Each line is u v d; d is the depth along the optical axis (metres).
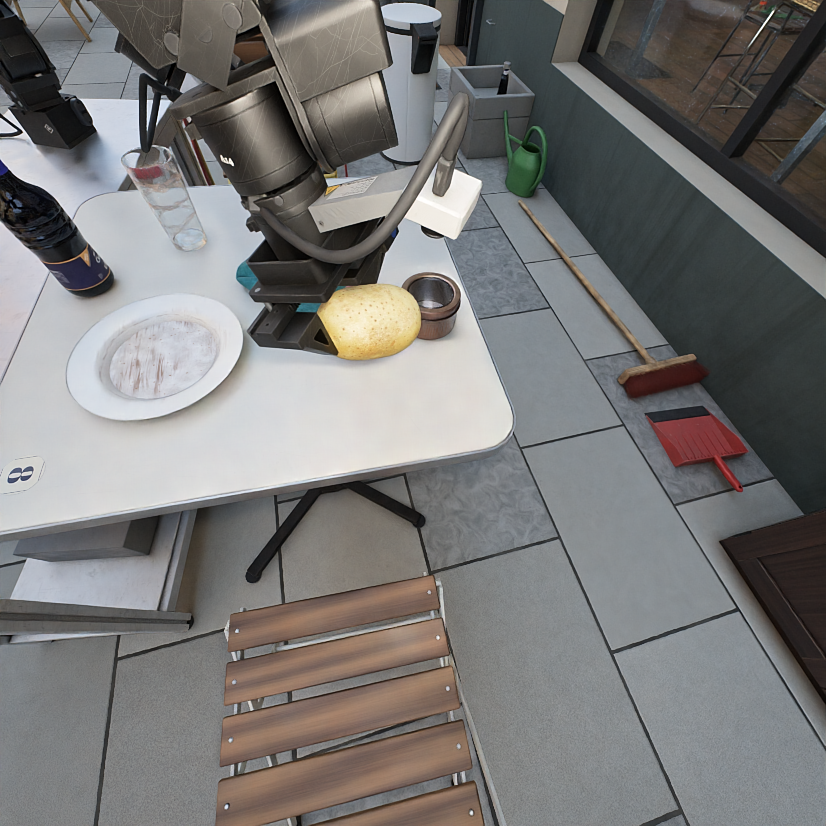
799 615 0.884
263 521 1.087
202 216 0.616
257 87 0.189
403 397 0.447
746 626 0.998
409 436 0.420
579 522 1.125
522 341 1.496
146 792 0.787
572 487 1.182
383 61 0.179
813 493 1.134
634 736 0.869
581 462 1.229
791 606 0.897
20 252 0.630
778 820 0.806
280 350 0.476
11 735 0.824
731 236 1.217
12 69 0.684
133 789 0.788
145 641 0.924
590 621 0.989
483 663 0.930
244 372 0.456
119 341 0.463
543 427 1.292
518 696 0.899
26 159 0.780
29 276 0.601
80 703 0.857
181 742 0.830
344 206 0.223
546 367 1.432
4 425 0.406
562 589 1.026
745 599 1.033
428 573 1.033
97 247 0.564
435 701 0.517
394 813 0.456
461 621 0.976
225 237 0.590
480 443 0.420
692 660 0.953
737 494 1.194
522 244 1.827
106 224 0.594
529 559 1.063
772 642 0.981
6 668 0.884
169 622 0.857
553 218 1.955
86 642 0.917
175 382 0.439
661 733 0.874
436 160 0.170
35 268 0.612
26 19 3.150
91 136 0.840
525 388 1.376
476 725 0.867
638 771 0.838
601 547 1.089
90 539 0.807
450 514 1.121
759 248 1.146
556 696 0.902
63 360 0.454
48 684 0.872
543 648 0.952
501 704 0.889
